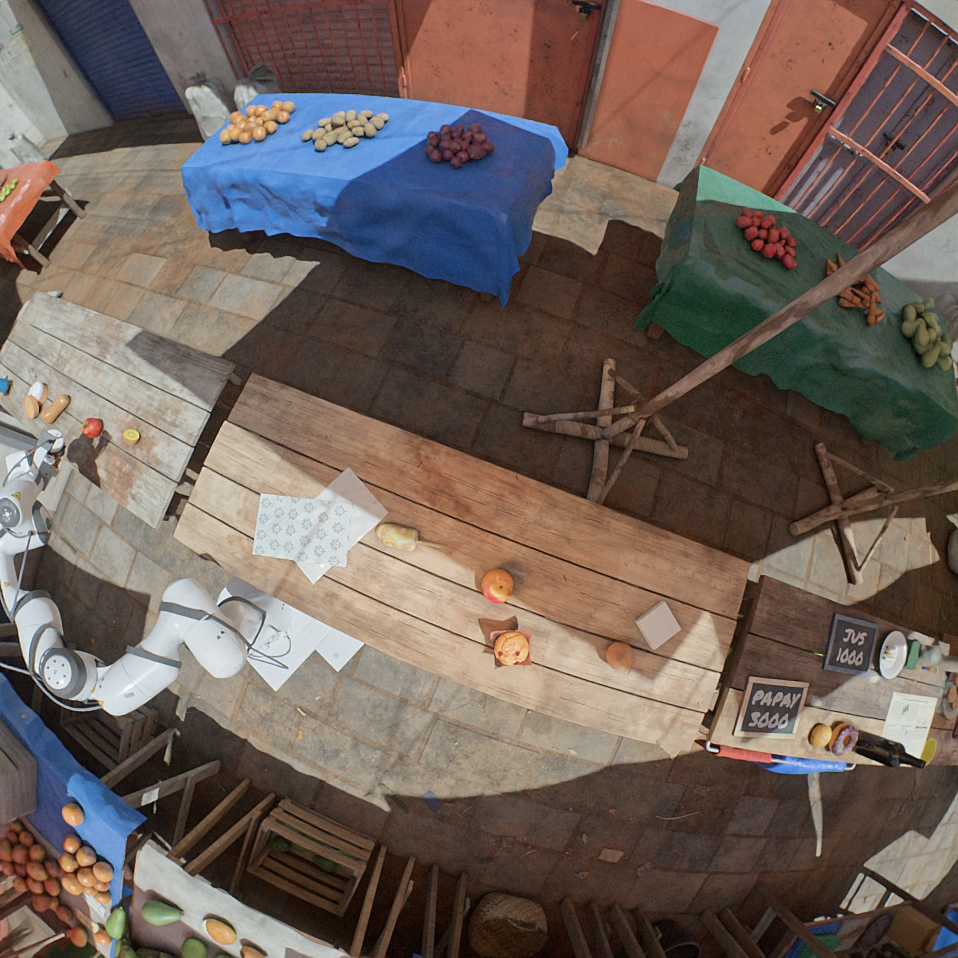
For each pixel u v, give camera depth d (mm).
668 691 879
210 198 1636
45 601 590
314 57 2141
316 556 960
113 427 1017
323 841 1217
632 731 856
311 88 2443
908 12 542
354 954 713
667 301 1561
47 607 586
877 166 1413
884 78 949
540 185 1494
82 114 2588
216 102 1951
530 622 927
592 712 871
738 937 971
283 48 2059
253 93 1866
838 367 1354
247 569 951
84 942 476
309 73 2296
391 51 2018
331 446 1033
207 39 1839
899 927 648
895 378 1255
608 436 1711
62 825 673
